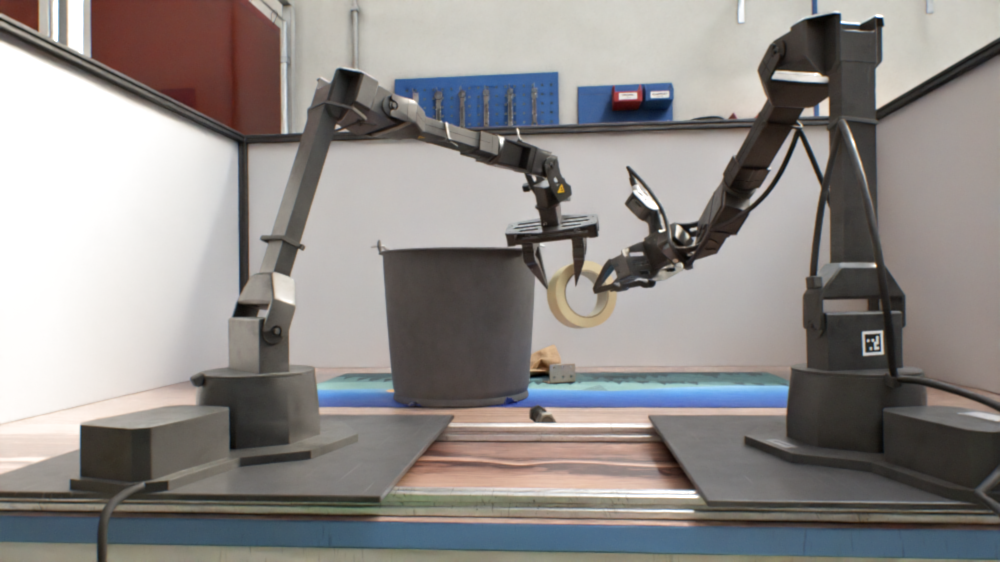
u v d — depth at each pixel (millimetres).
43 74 1148
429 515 587
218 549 599
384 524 577
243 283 1834
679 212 1757
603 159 1774
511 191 1793
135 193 1391
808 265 1729
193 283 1605
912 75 2705
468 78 2866
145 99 1429
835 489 562
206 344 1660
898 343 706
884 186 1660
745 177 895
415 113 852
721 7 2783
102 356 1285
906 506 526
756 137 848
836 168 708
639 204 1060
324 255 1832
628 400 1203
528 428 880
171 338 1512
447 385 1143
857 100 703
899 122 1582
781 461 656
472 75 2885
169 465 601
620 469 737
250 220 1850
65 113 1198
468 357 1140
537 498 579
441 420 893
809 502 532
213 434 649
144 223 1420
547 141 1786
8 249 1071
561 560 575
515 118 2844
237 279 1823
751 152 865
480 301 1140
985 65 1259
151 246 1443
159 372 1466
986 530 539
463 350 1138
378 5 2930
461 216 1803
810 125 1726
